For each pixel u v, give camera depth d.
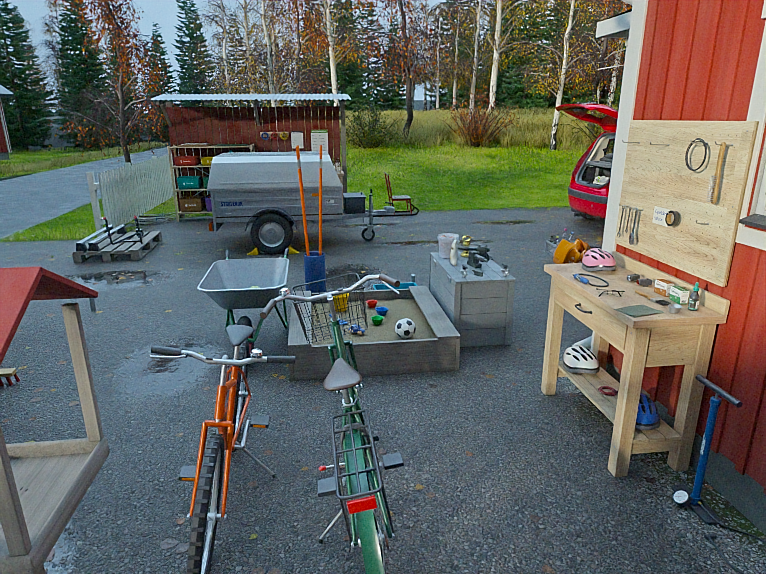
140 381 3.745
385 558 2.228
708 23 2.529
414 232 8.512
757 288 2.316
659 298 2.662
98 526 2.414
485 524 2.409
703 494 2.590
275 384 3.689
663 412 2.999
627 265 3.217
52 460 1.070
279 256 7.097
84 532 2.380
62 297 1.017
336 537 2.341
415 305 4.716
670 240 2.802
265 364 3.989
